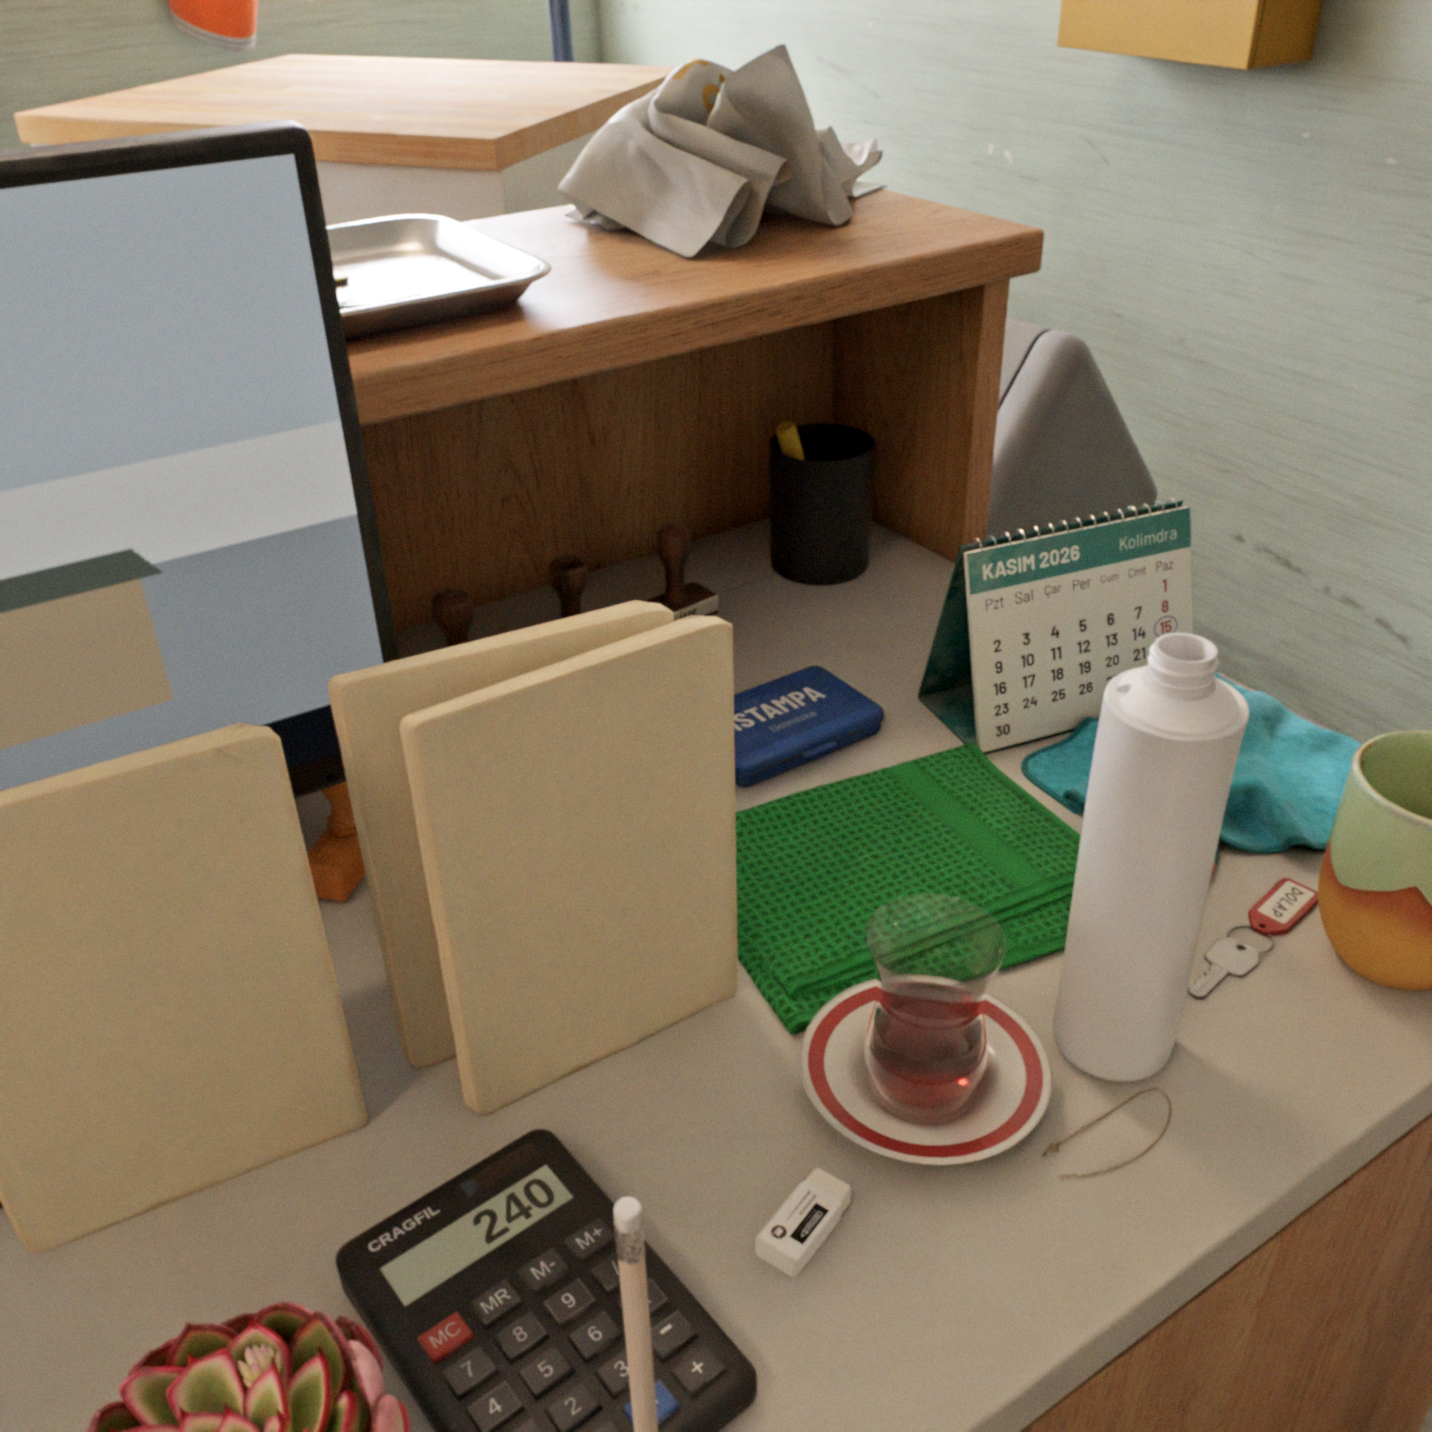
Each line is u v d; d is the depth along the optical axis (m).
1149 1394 0.581
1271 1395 0.697
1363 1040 0.636
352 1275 0.519
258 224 0.523
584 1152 0.590
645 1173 0.580
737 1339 0.515
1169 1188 0.568
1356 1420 0.840
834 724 0.840
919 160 2.384
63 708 0.568
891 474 1.093
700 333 0.813
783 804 0.777
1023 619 0.821
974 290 0.951
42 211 0.483
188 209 0.507
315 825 0.793
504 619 1.001
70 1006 0.505
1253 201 1.877
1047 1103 0.587
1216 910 0.715
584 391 0.989
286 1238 0.556
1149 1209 0.560
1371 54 1.681
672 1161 0.585
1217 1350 0.609
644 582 1.047
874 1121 0.585
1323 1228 0.619
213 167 0.506
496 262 0.846
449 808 0.519
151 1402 0.407
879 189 1.053
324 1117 0.591
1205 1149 0.585
